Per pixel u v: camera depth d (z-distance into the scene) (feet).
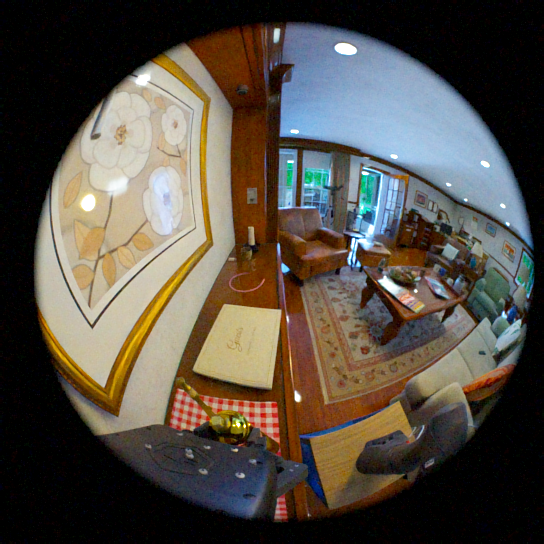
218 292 2.384
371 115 3.342
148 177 0.739
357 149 8.564
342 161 9.532
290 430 0.809
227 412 0.370
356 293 6.321
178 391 0.952
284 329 1.806
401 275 4.267
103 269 0.458
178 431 0.167
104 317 0.427
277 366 1.394
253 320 1.821
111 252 0.522
